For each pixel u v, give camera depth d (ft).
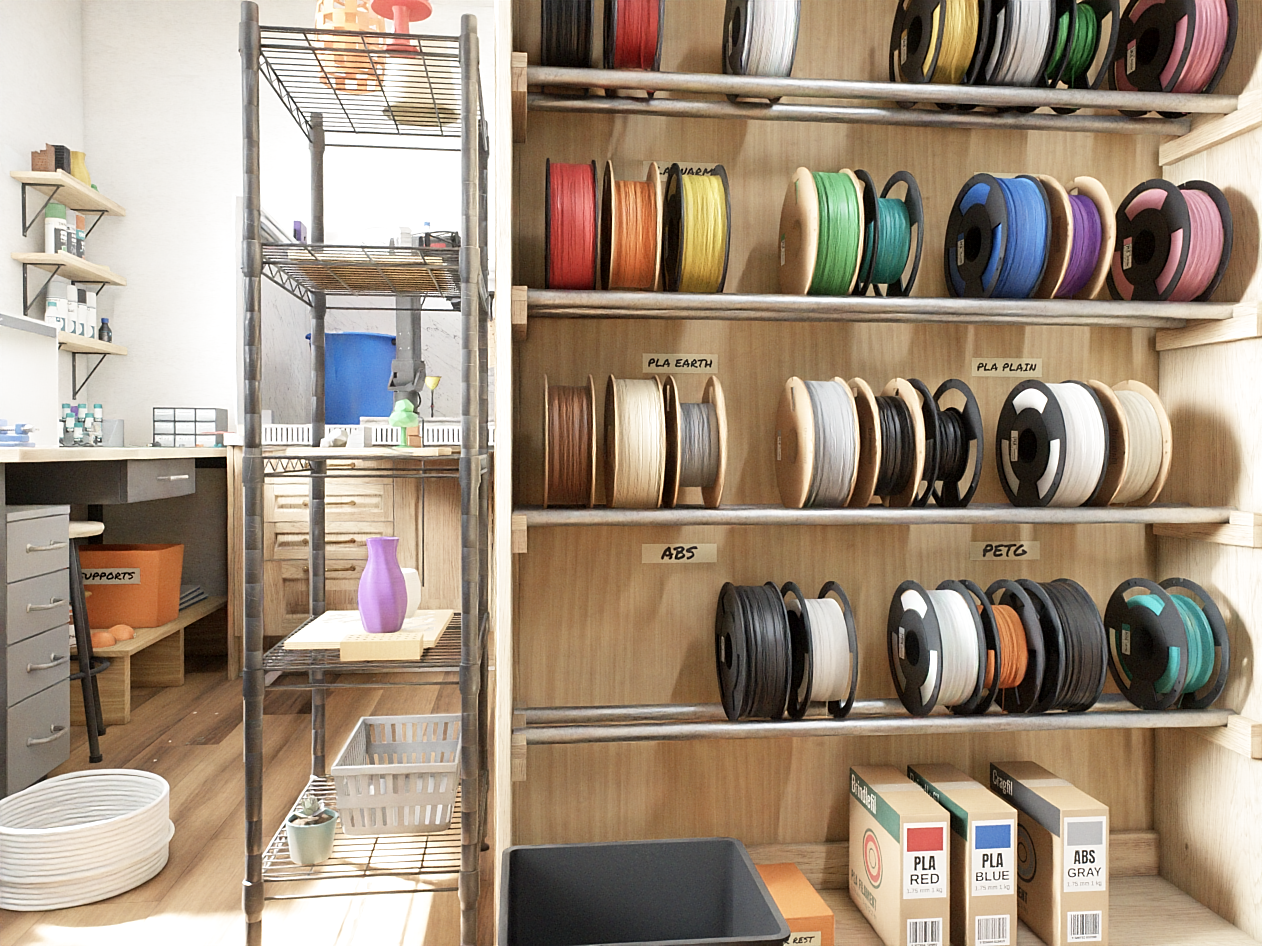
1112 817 5.362
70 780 6.432
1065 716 4.655
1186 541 5.112
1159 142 5.316
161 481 9.626
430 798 5.324
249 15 4.668
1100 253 4.590
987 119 4.886
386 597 5.380
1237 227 4.760
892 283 4.730
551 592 4.997
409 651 4.956
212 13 12.692
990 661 4.604
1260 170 4.618
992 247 4.581
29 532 7.180
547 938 4.041
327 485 11.133
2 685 6.808
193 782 7.700
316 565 6.240
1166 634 4.713
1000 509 4.608
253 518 4.715
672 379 4.484
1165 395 5.278
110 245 12.610
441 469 6.346
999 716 4.627
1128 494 4.720
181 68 12.666
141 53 12.609
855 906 4.938
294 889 5.842
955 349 5.212
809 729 4.505
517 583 4.971
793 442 4.775
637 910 4.082
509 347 4.104
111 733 9.018
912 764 5.067
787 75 4.484
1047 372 5.271
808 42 5.090
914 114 4.842
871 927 4.725
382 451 5.226
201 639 12.364
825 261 4.409
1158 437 4.598
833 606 4.624
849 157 5.126
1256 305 4.549
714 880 4.118
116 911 5.578
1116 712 4.699
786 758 5.152
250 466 4.697
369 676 11.245
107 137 12.581
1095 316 4.651
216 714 9.651
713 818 5.115
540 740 4.369
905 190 5.164
